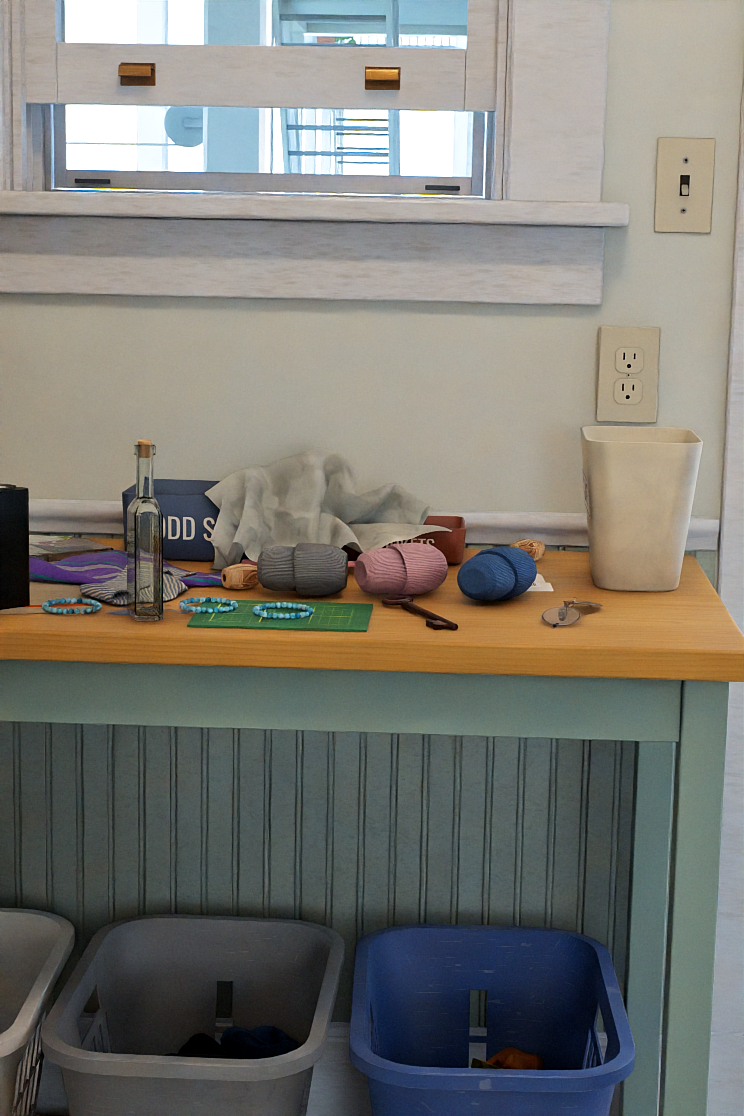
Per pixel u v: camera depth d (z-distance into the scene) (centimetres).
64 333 249.6
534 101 239.9
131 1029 248.6
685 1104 204.2
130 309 248.6
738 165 241.6
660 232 243.5
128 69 245.3
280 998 250.4
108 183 259.2
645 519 219.8
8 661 200.3
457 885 259.5
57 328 249.5
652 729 198.3
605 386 244.8
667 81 240.5
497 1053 247.8
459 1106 210.2
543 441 249.0
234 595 215.9
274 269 245.1
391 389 248.8
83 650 196.9
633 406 245.1
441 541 235.5
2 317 249.6
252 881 260.6
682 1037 203.0
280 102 247.7
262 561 214.2
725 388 246.7
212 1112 212.1
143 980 250.1
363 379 248.7
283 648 195.8
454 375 248.1
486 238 243.2
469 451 249.7
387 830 258.5
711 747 197.5
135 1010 249.2
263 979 250.5
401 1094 210.8
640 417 245.3
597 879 258.1
